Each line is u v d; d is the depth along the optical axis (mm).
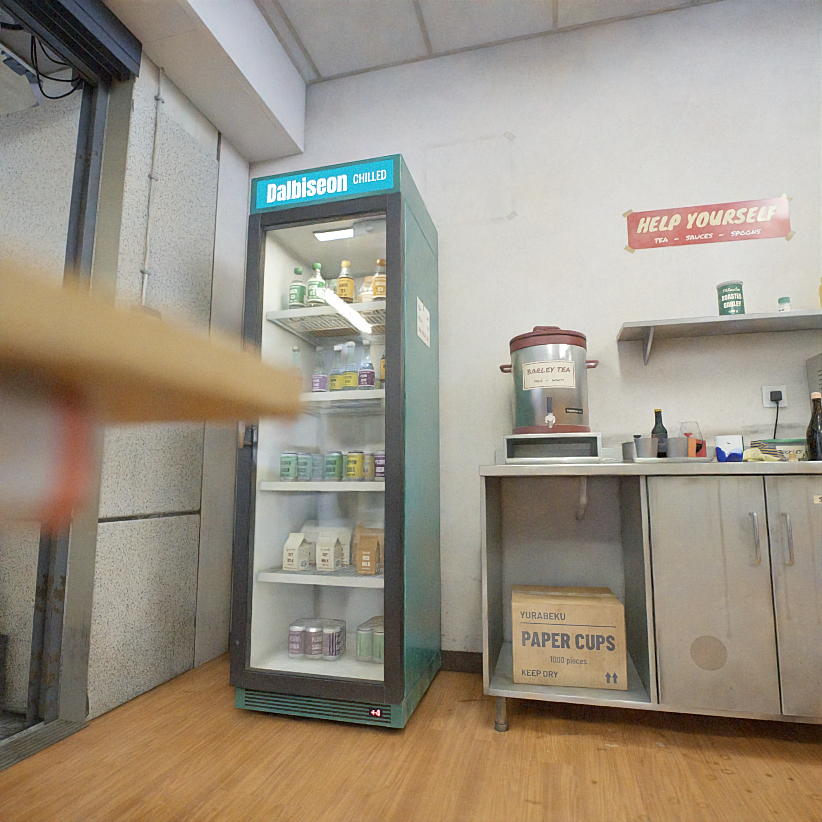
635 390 2137
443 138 2502
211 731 1644
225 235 2542
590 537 2092
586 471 1622
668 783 1348
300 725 1690
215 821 1201
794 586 1450
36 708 1723
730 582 1492
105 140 1983
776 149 2114
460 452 2289
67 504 192
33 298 148
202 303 2354
